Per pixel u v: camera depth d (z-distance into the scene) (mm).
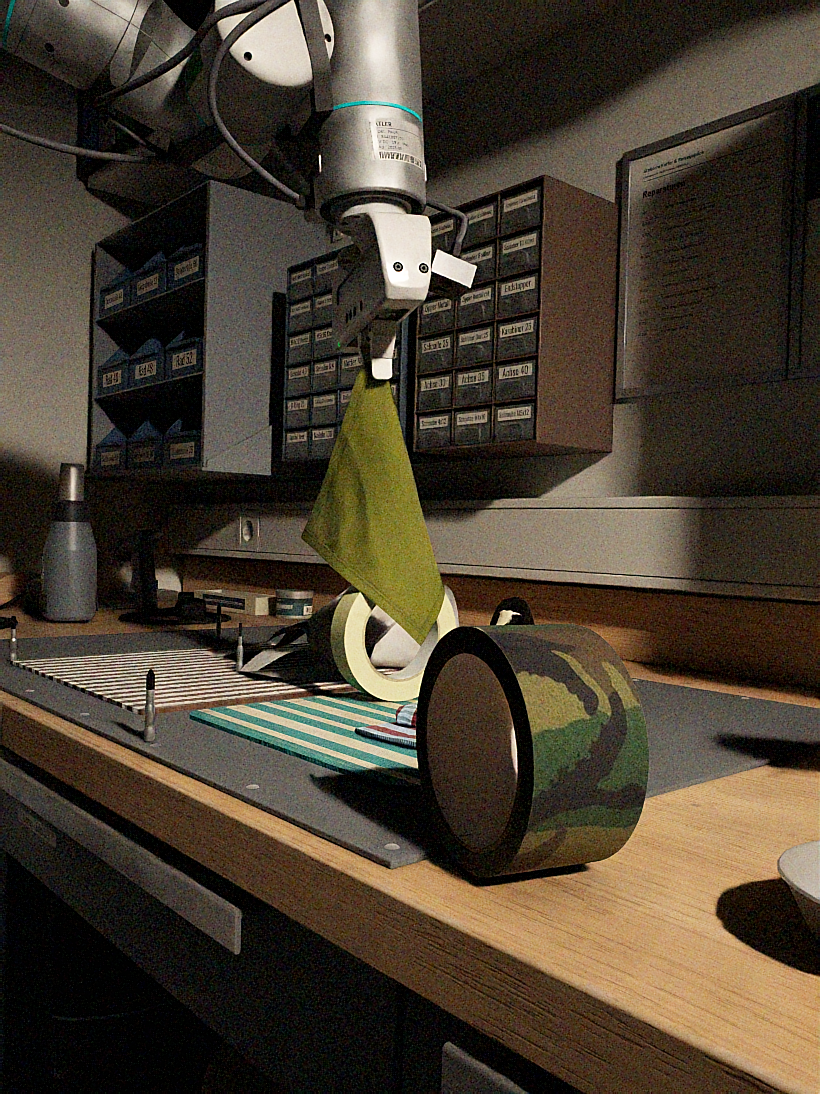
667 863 443
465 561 1342
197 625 1467
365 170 769
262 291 1627
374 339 791
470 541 1334
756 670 1050
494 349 1189
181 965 613
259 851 481
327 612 987
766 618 1041
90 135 1849
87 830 649
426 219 738
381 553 788
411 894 396
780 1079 268
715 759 641
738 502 1016
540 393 1132
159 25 805
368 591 783
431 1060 426
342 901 426
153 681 649
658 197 1175
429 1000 380
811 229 1024
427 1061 428
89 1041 1169
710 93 1125
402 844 447
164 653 1070
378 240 720
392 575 787
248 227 1605
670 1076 294
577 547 1186
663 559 1089
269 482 1865
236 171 907
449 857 443
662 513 1090
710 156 1120
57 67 804
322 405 1478
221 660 1026
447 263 816
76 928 1394
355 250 789
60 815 688
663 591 1169
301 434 1522
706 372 1121
